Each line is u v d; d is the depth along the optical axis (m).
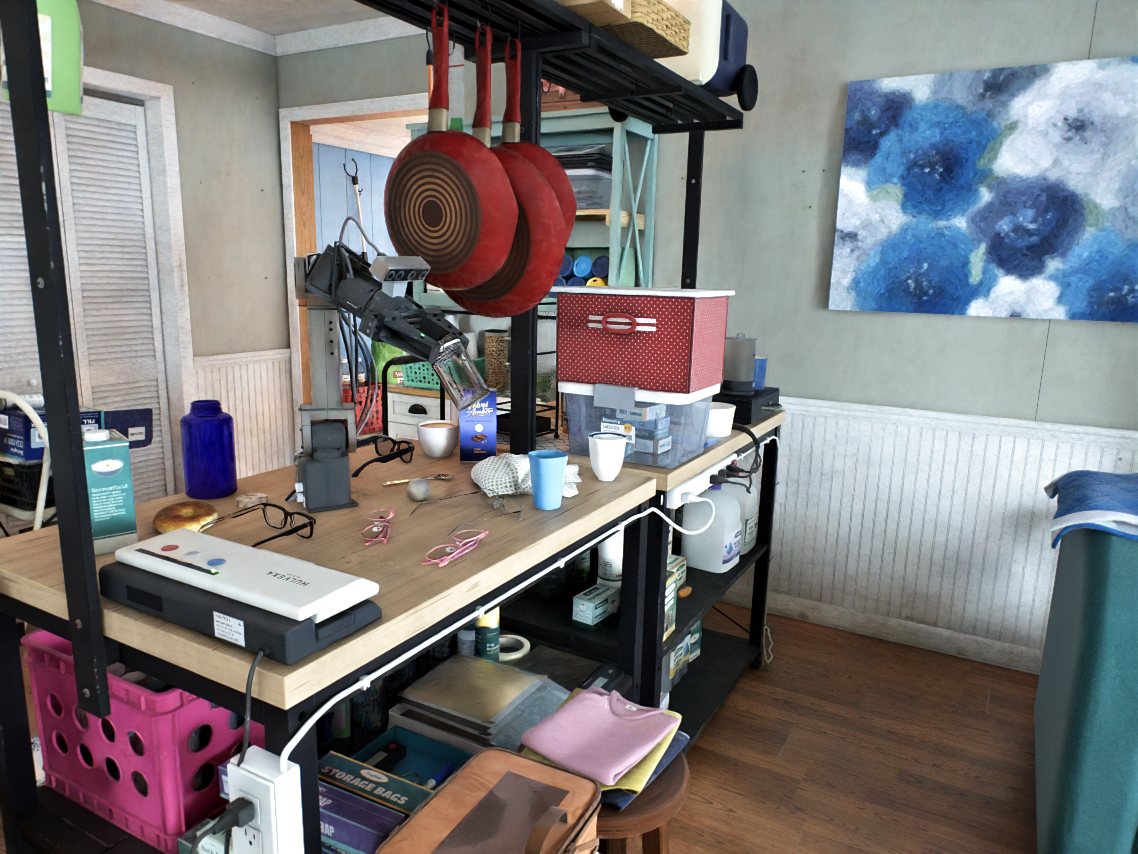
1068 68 2.379
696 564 2.362
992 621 2.770
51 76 0.954
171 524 1.256
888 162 2.662
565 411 2.064
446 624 1.109
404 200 1.421
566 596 2.145
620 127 2.776
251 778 0.844
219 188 3.795
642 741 1.127
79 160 3.335
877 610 2.961
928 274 2.659
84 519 0.956
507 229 1.371
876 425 2.852
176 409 3.797
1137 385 2.456
